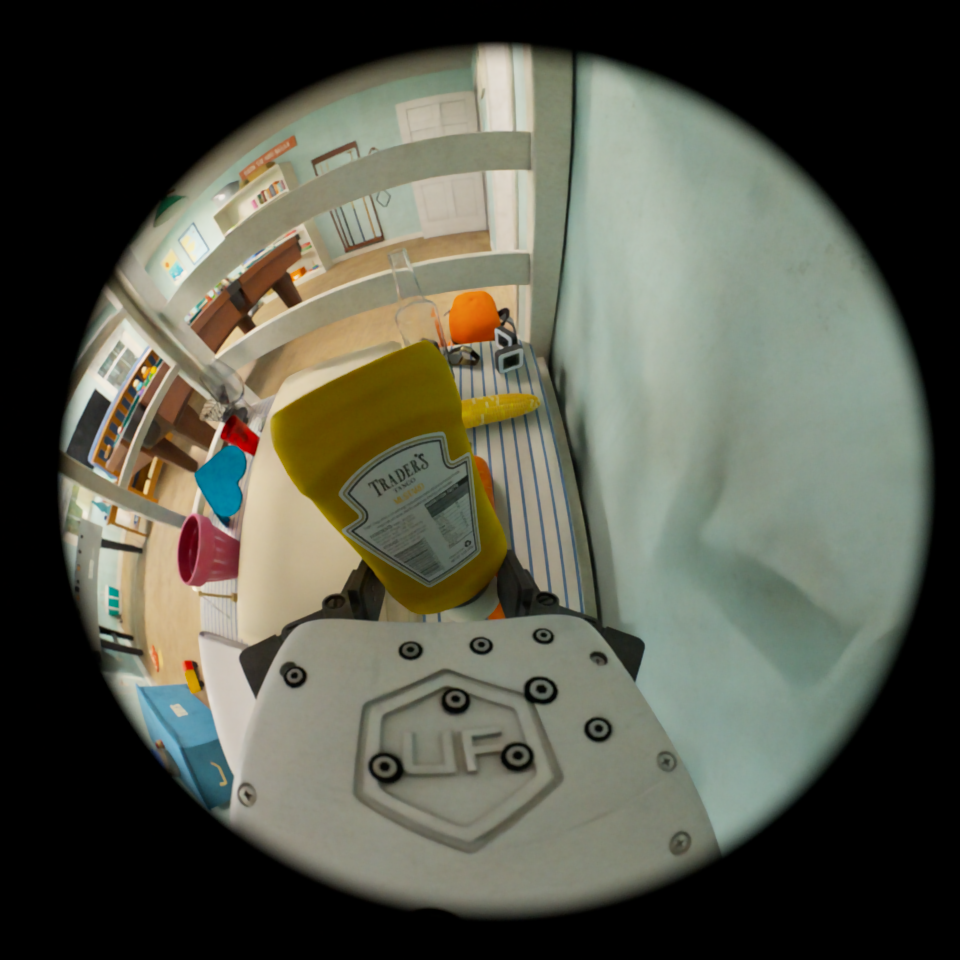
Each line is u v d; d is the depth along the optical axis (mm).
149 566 784
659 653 209
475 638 61
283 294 1342
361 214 1803
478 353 489
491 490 331
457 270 374
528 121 112
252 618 258
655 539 240
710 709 108
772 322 67
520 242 666
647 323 194
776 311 61
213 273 178
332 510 74
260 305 2319
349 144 785
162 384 233
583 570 401
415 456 83
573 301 370
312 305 365
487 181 1227
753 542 108
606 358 305
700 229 82
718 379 127
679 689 158
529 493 370
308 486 66
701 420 155
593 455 416
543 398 445
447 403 84
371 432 69
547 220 275
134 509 163
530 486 374
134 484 791
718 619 132
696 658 148
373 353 453
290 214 172
